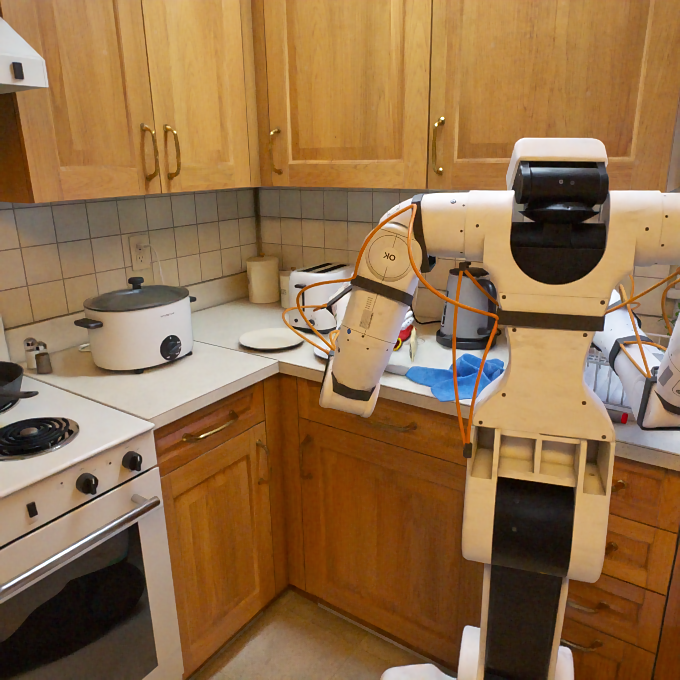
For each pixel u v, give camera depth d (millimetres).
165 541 1343
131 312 1499
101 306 1501
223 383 1474
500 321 815
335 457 1666
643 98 1249
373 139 1643
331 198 2148
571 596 1350
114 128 1454
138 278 1593
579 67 1304
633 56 1245
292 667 1735
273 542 1816
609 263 766
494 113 1435
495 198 811
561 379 811
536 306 804
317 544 1798
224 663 1753
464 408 1334
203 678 1703
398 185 1634
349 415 1598
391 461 1545
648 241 749
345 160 1719
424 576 1584
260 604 1811
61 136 1352
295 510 1816
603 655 1336
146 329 1528
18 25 1233
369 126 1639
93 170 1424
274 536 1815
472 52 1429
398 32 1526
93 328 1477
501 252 806
